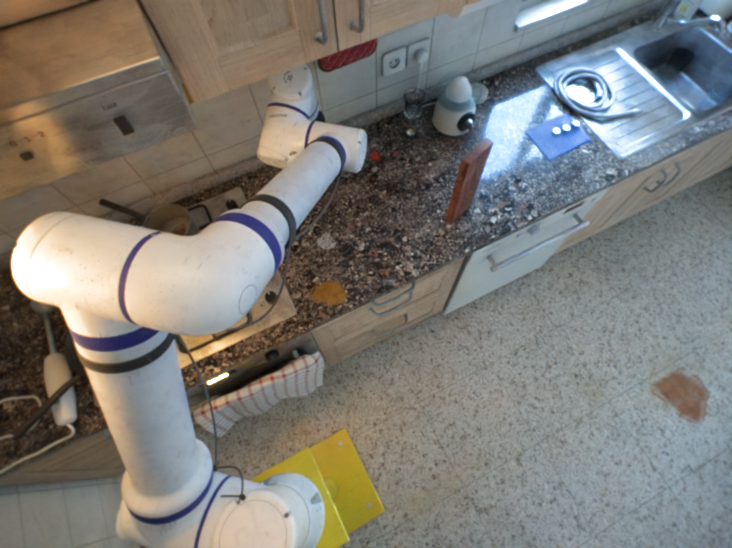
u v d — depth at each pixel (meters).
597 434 1.926
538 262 2.045
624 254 2.300
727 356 2.064
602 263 2.280
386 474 1.869
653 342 2.098
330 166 0.835
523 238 1.565
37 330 1.231
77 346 0.550
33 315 1.250
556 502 1.815
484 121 1.537
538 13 1.502
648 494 1.824
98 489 1.668
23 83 0.521
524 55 1.619
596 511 1.800
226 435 1.944
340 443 1.903
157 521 0.754
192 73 0.735
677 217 2.392
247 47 0.743
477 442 1.918
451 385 2.024
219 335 1.195
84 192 1.236
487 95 1.589
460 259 1.475
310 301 1.257
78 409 1.137
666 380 2.020
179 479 0.748
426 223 1.363
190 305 0.466
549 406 1.978
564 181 1.423
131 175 1.263
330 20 0.772
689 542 1.750
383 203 1.396
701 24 1.562
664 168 1.714
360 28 0.769
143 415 0.623
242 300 0.501
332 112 1.428
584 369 2.047
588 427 1.938
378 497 1.822
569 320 2.150
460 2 0.875
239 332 1.214
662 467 1.866
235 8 0.679
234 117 1.260
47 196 1.190
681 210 2.410
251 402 1.400
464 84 1.360
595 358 2.068
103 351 0.539
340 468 1.870
